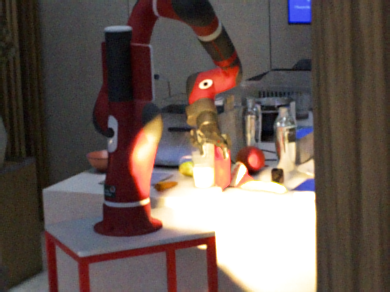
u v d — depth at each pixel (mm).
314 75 452
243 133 4432
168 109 4471
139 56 3211
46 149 7054
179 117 4233
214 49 3585
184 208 3807
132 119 3271
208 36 3526
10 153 6644
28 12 6784
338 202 425
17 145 6713
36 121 6907
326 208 441
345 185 417
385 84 382
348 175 414
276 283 3722
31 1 6793
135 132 3274
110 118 3273
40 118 6998
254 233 3719
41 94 6971
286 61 6326
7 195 5807
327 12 420
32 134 6868
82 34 6818
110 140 3277
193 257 3828
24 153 6812
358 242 411
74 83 6905
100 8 6735
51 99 6993
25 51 6754
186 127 4229
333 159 427
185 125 4229
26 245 5999
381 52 382
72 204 3984
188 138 4235
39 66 6935
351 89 404
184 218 3444
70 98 6937
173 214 3499
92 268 4001
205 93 3749
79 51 6849
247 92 5638
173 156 4274
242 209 3720
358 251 412
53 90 6975
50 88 6981
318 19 435
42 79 6993
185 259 3842
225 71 3725
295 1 6028
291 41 6291
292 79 5529
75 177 4205
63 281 4062
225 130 4227
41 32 6932
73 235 3297
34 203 6061
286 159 4147
